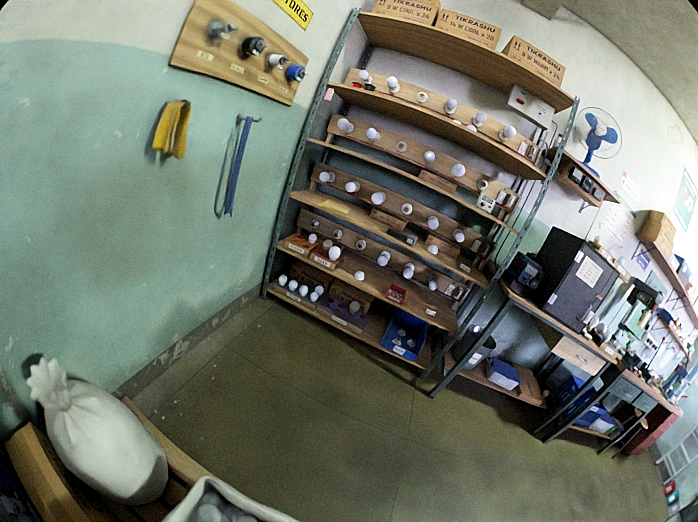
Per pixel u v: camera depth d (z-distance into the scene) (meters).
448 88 1.097
